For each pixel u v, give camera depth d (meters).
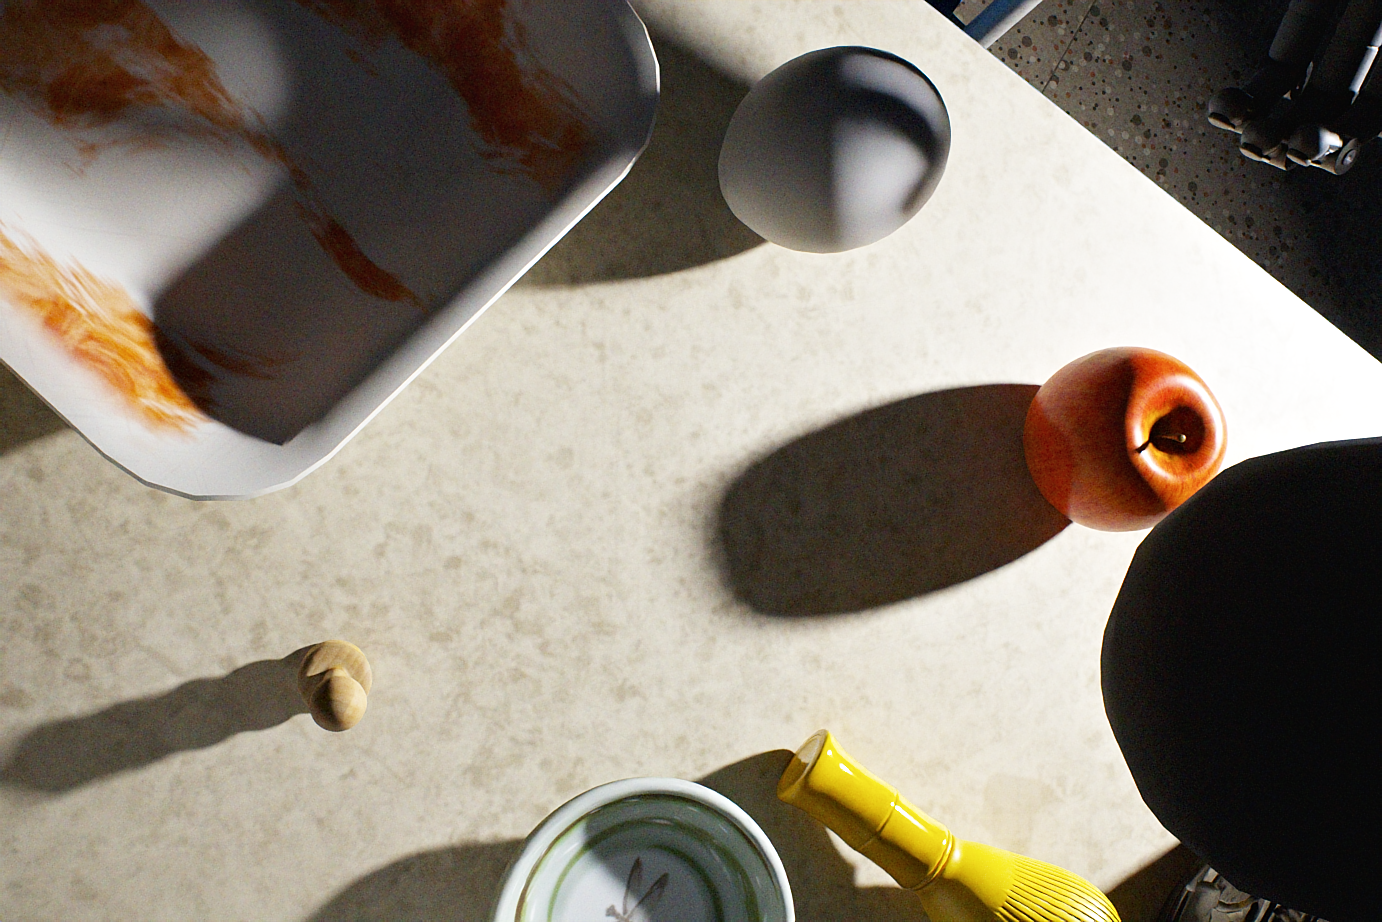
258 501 0.368
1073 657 0.441
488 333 0.391
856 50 0.376
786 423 0.417
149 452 0.323
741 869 0.388
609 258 0.404
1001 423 0.440
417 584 0.379
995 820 0.428
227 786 0.360
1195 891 0.423
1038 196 0.450
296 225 0.369
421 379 0.384
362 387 0.339
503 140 0.384
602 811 0.375
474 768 0.380
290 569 0.369
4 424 0.351
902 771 0.420
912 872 0.388
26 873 0.344
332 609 0.372
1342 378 0.483
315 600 0.371
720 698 0.404
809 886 0.408
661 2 0.415
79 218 0.353
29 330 0.319
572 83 0.375
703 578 0.405
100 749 0.352
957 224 0.440
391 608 0.377
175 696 0.358
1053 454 0.407
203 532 0.363
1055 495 0.416
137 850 0.353
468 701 0.381
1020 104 0.451
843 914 0.410
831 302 0.425
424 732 0.377
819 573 0.416
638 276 0.406
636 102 0.367
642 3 0.413
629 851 0.383
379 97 0.379
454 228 0.368
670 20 0.415
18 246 0.334
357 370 0.343
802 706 0.412
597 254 0.403
